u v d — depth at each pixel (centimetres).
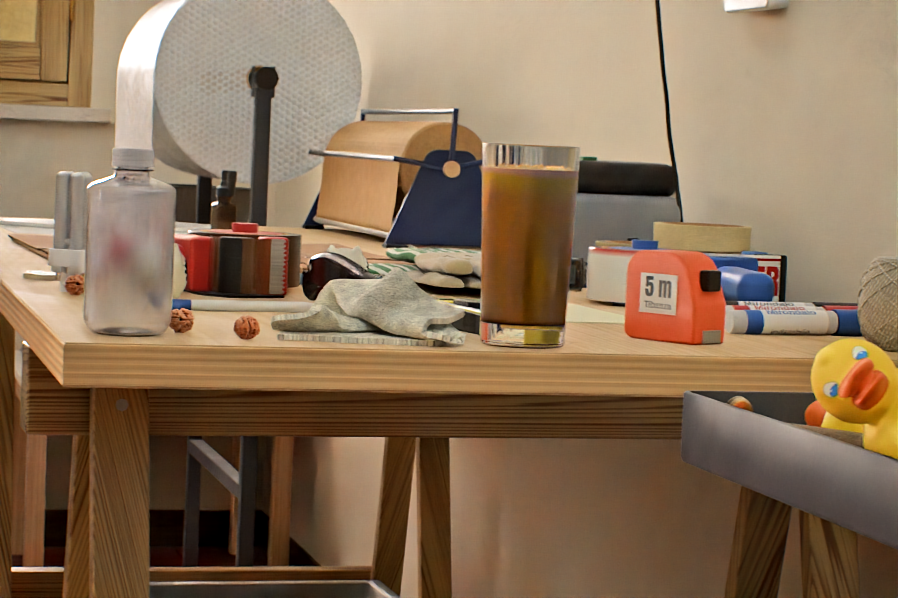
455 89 357.8
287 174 377.7
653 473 267.8
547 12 312.5
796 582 227.8
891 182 209.7
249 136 375.6
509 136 328.5
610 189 247.1
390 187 311.3
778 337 184.9
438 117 367.4
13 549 482.5
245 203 456.7
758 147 240.0
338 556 430.2
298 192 476.2
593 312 201.9
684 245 225.7
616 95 284.0
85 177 198.9
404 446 343.3
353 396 189.2
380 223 314.5
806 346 177.3
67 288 195.7
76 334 159.7
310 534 455.4
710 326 174.6
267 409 187.3
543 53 313.8
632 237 247.4
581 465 293.4
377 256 268.8
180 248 205.3
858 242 216.1
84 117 486.1
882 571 209.4
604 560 283.8
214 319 177.7
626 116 280.2
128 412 181.1
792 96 231.8
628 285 177.7
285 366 157.5
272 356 157.2
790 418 147.2
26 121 486.6
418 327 161.4
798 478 127.6
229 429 186.6
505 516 325.5
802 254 228.4
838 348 120.9
